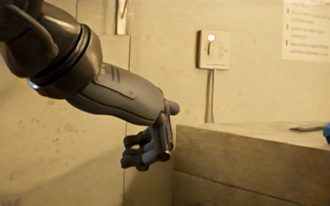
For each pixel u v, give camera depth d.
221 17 1.413
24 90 1.158
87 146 1.244
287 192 1.045
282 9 1.521
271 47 1.509
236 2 1.435
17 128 1.156
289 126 1.371
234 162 1.159
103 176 1.270
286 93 1.550
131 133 1.298
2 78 1.131
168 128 0.549
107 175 1.275
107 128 1.267
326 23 1.613
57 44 0.448
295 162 1.031
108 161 1.274
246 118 1.479
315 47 1.594
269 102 1.518
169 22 1.333
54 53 0.444
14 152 1.155
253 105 1.489
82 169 1.241
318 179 0.987
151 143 0.564
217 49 1.398
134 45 1.285
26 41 0.437
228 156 1.174
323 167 0.979
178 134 1.306
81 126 1.233
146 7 1.297
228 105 1.444
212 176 1.212
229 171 1.171
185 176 1.285
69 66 0.459
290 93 1.558
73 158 1.228
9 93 1.141
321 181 0.982
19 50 0.438
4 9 0.403
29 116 1.168
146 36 1.303
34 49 0.442
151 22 1.307
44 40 0.430
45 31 0.426
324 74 1.628
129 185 1.304
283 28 1.522
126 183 1.300
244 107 1.473
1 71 1.129
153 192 1.343
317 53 1.600
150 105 0.511
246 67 1.467
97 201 1.266
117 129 1.281
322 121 1.565
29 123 1.169
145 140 0.574
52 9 0.465
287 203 1.044
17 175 1.162
